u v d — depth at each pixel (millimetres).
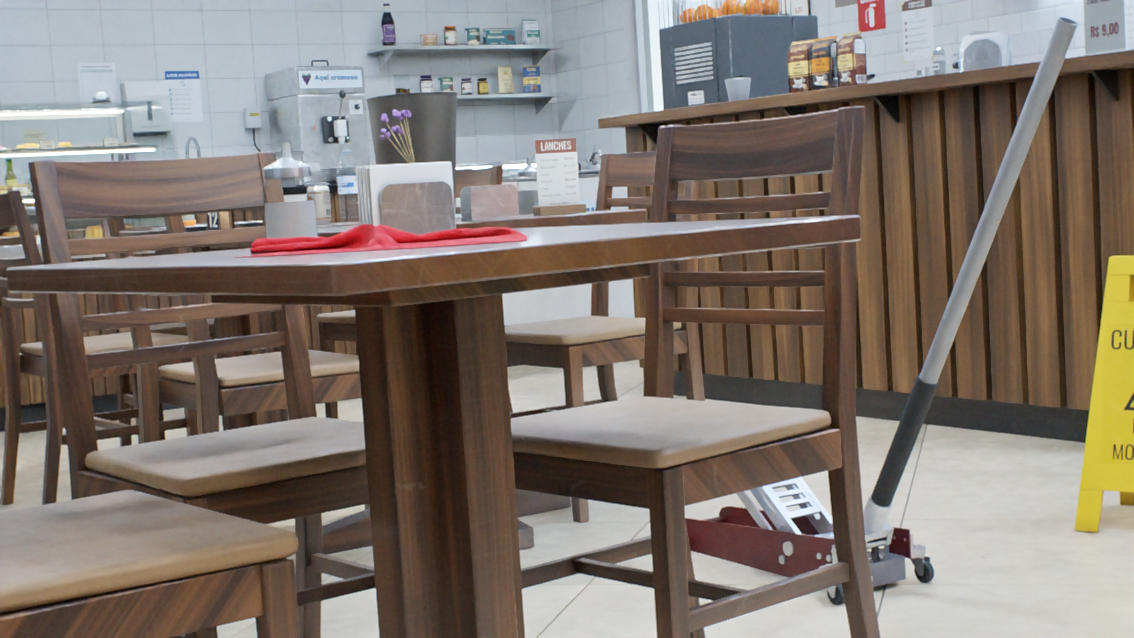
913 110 4997
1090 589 3036
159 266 1775
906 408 2975
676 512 2137
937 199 4949
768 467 2267
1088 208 4482
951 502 3905
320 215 4846
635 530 3815
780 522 3268
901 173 5065
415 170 2269
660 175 2677
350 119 9565
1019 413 4796
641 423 2359
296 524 2715
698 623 2197
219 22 9607
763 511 3498
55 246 2448
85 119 9191
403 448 2002
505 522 2029
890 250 5138
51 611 1576
